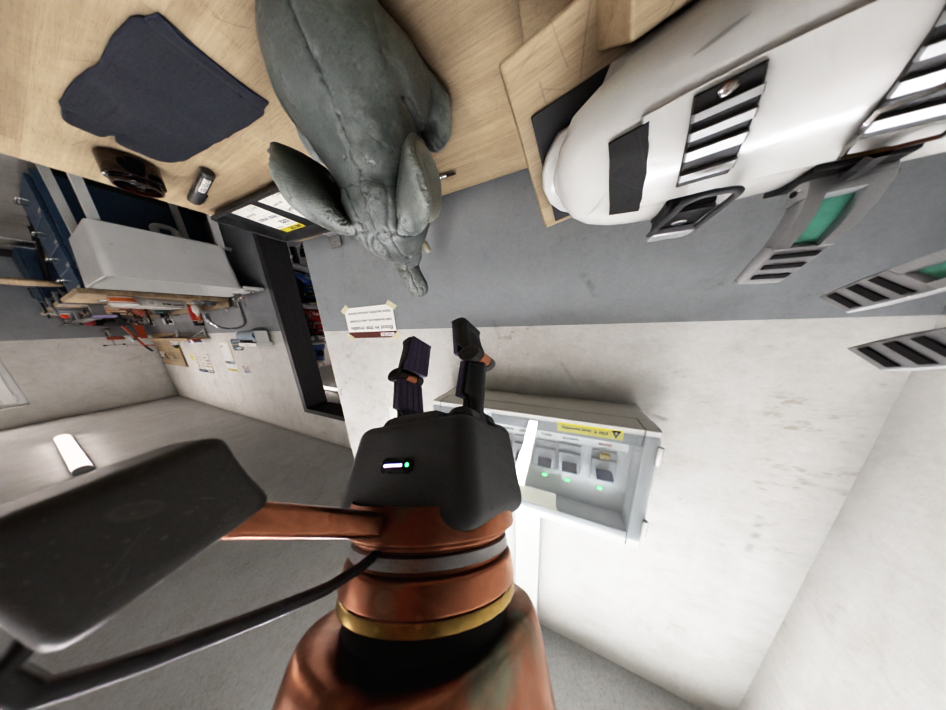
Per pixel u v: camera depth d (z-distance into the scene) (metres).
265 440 1.793
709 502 0.384
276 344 1.672
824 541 0.334
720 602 0.421
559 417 0.348
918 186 0.228
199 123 0.249
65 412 2.476
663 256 0.323
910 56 0.073
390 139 0.187
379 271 0.547
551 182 0.176
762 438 0.332
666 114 0.103
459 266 0.457
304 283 1.935
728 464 0.358
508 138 0.291
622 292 0.355
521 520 0.536
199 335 2.263
